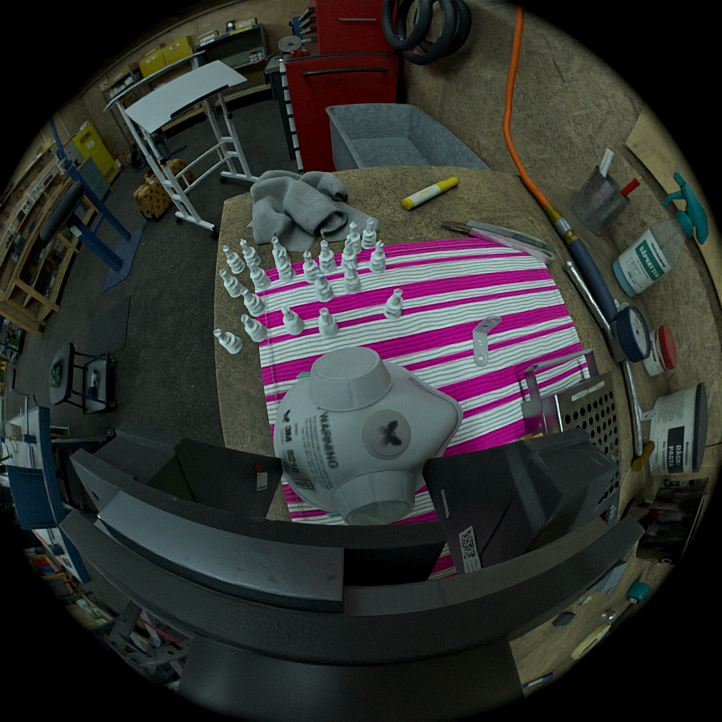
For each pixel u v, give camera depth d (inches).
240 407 6.79
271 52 61.17
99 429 38.28
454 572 5.08
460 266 7.93
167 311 46.72
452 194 9.32
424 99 23.60
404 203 8.63
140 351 44.06
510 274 7.88
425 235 8.49
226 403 6.82
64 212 20.16
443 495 3.69
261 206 7.53
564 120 7.64
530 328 7.26
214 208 56.11
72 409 39.23
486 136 17.81
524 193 9.78
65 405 39.40
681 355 5.04
